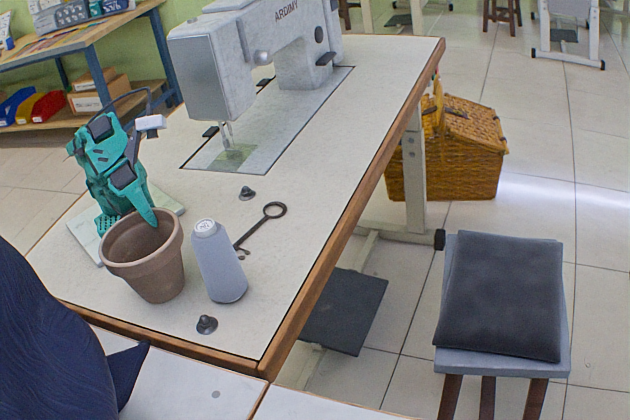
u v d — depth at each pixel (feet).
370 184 2.700
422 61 3.776
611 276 4.978
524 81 8.742
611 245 5.317
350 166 2.768
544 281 3.054
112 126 2.138
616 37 10.686
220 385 1.830
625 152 6.666
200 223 1.956
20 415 1.138
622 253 5.191
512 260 3.248
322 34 3.490
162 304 2.192
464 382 4.409
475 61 9.652
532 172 6.566
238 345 1.961
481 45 10.351
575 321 4.652
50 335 1.497
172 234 2.010
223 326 2.046
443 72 9.356
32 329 1.424
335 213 2.480
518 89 8.501
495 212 6.061
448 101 6.211
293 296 2.114
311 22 3.342
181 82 2.636
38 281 1.591
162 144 3.350
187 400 1.796
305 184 2.703
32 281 1.544
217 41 2.414
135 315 2.164
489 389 3.806
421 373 4.565
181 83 2.641
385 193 6.658
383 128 3.033
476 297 3.069
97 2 7.838
